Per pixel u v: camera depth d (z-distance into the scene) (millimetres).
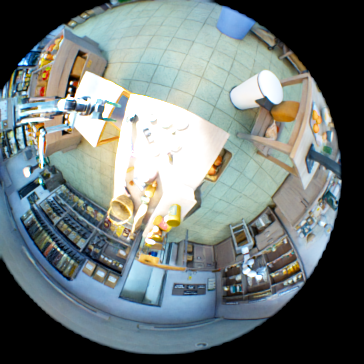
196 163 525
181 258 1899
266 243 870
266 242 884
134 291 1996
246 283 711
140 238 2352
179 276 1643
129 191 746
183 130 455
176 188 546
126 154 590
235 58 401
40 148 306
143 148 548
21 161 1110
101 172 1762
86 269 978
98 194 2179
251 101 483
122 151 586
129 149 569
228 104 806
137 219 622
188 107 959
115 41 449
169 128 465
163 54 615
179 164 551
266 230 1036
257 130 657
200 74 700
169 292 1209
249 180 1188
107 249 1710
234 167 1170
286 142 667
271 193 1151
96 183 1979
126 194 773
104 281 1032
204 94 829
